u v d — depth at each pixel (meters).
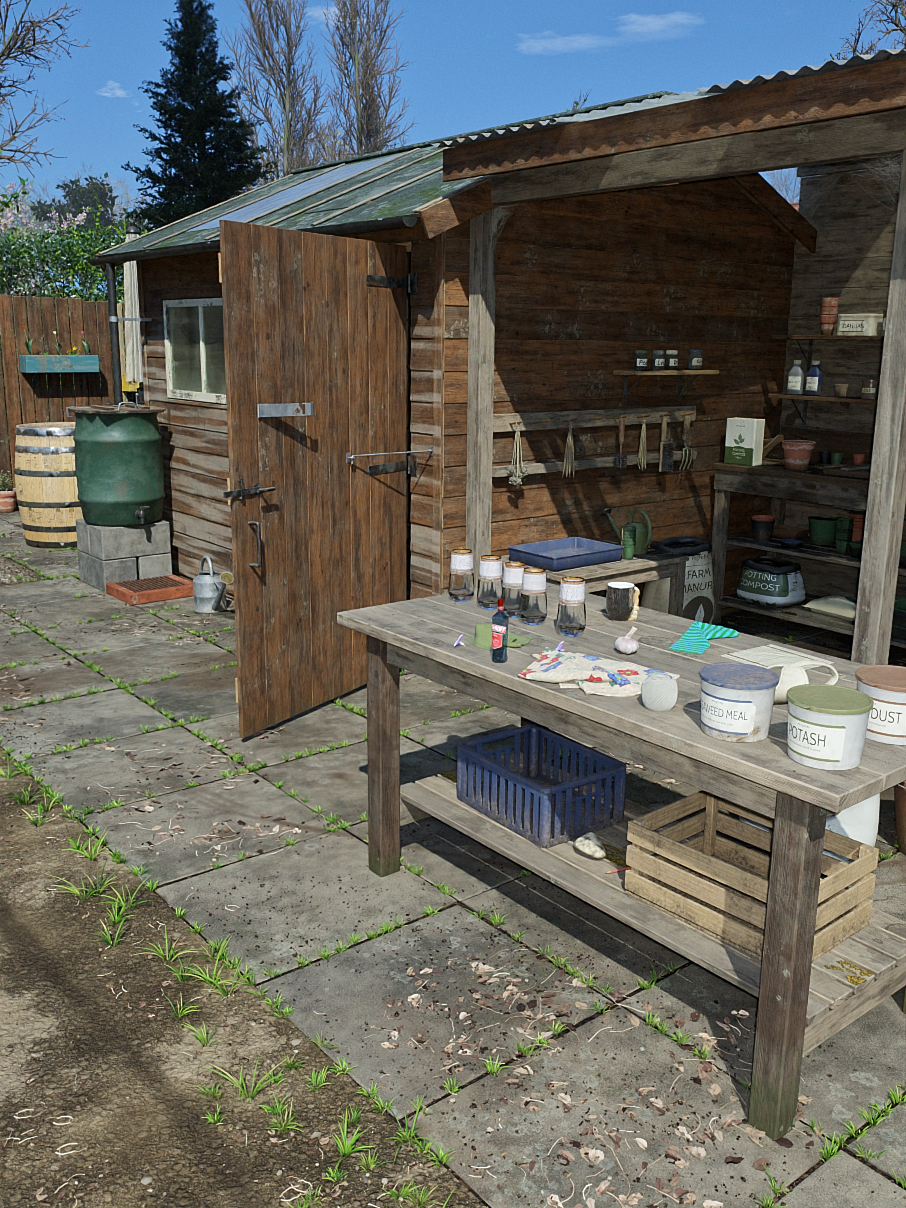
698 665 2.599
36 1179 2.018
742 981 2.254
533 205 4.768
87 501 6.514
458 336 4.645
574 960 2.748
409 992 2.605
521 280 4.812
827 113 2.964
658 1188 2.010
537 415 4.993
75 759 4.005
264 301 3.941
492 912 2.972
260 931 2.865
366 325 4.490
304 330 4.156
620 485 5.482
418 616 3.021
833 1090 2.284
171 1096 2.245
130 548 6.624
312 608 4.430
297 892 3.067
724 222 5.597
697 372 5.426
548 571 4.678
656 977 2.666
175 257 6.424
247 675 4.136
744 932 2.344
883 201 5.555
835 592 6.095
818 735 1.957
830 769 1.968
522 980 2.657
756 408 6.071
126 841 3.363
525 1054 2.382
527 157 3.875
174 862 3.232
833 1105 2.239
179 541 6.955
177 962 2.724
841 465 5.622
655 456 5.536
